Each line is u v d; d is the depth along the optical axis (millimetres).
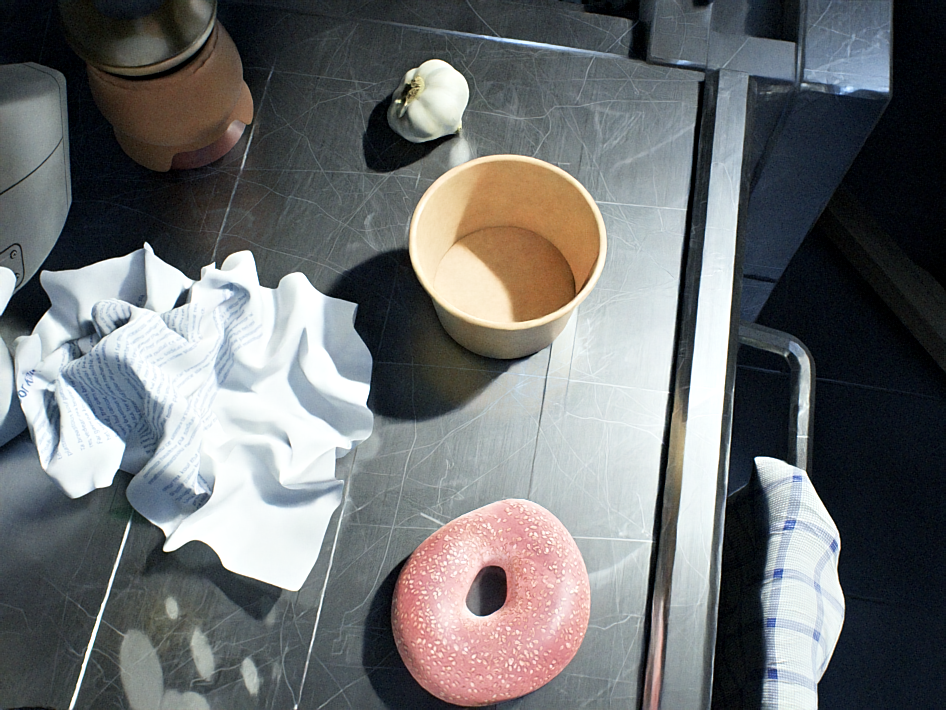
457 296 539
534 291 541
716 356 524
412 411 522
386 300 546
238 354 511
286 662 471
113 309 489
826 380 1471
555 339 538
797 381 581
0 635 475
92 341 499
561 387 527
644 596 486
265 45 615
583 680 471
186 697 465
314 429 508
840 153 689
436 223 522
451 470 510
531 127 594
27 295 545
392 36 619
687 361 525
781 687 506
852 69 639
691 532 487
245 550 485
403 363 533
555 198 523
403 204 570
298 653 472
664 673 461
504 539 474
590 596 486
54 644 473
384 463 511
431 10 653
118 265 529
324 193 574
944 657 1318
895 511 1395
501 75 608
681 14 629
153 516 492
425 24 648
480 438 517
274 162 581
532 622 454
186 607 481
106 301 504
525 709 465
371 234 563
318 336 532
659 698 457
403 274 554
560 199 521
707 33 623
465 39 619
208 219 564
